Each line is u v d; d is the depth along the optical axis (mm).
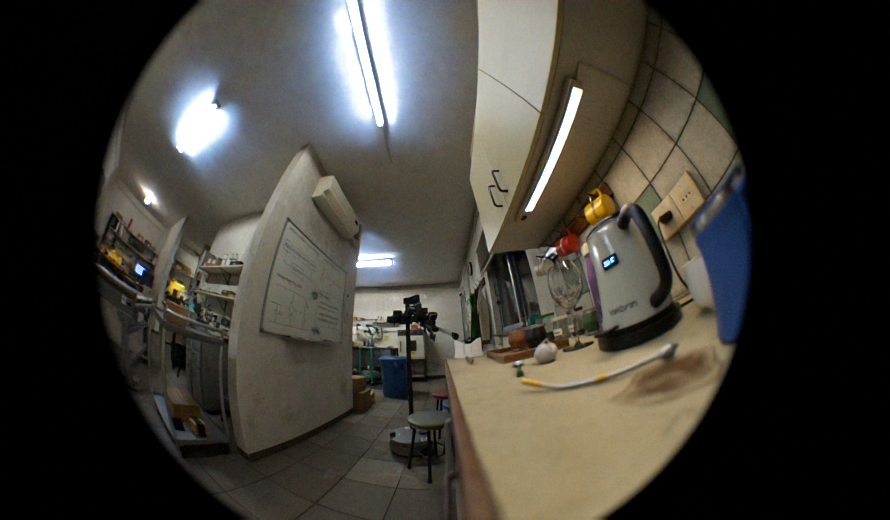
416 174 2096
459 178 2168
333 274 1982
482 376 298
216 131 1021
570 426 57
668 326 86
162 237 1787
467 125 1564
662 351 51
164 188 1111
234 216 2310
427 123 1548
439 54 978
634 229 187
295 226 1379
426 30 795
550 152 421
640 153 251
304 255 1489
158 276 1204
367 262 3978
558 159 468
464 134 1653
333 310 1864
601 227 240
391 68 1068
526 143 459
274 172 1782
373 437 1091
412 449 737
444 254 3902
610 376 88
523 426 82
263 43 541
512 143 549
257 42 501
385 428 1314
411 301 1665
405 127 1574
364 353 4655
